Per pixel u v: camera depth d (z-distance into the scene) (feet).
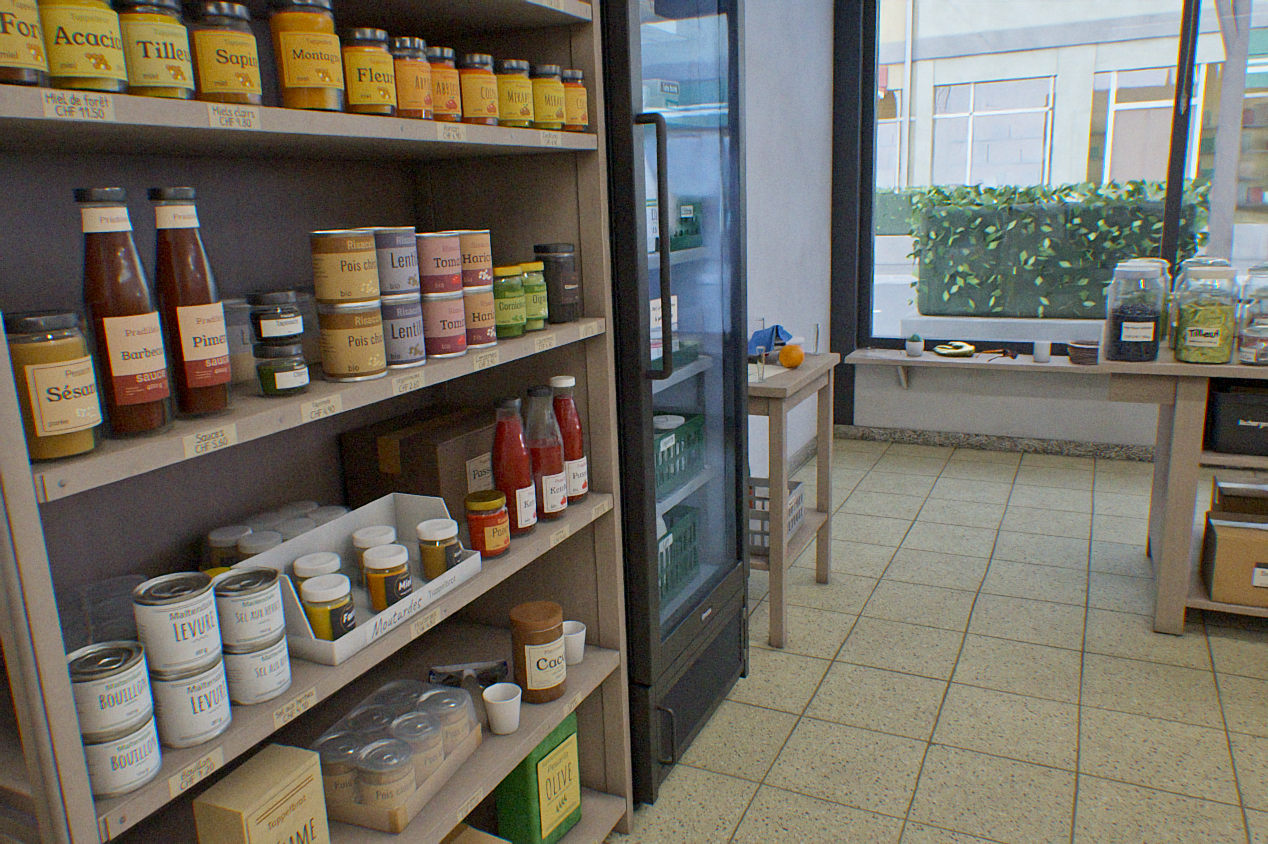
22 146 3.441
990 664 8.256
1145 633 8.716
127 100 2.723
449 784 4.625
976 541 11.091
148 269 4.250
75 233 3.940
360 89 3.627
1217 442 8.275
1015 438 14.646
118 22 2.755
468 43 5.455
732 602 7.407
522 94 4.597
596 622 5.973
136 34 2.868
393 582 4.057
